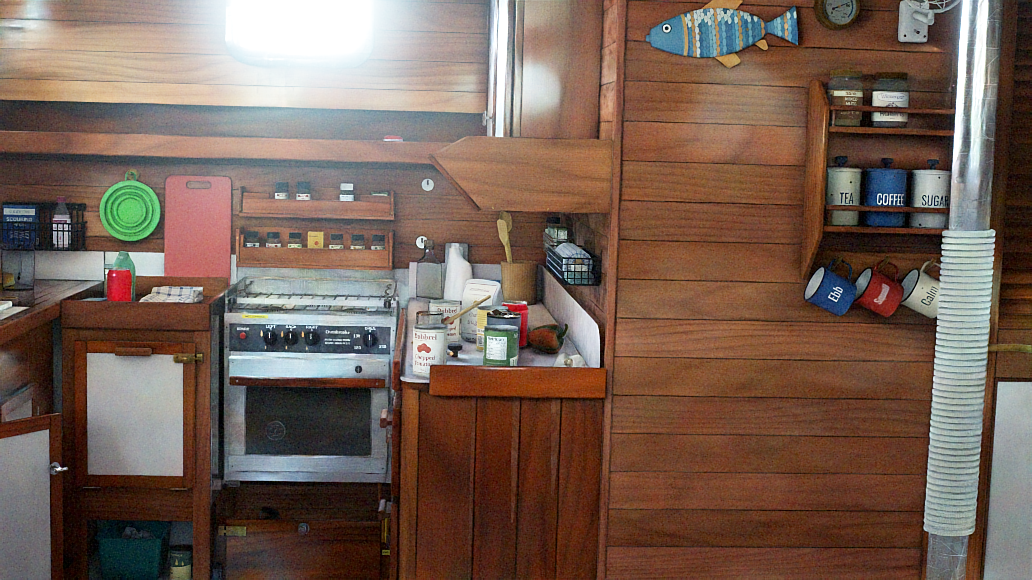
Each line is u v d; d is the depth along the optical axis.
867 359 3.113
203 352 4.033
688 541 3.133
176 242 4.534
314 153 4.391
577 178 3.029
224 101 4.355
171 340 4.028
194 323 4.011
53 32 4.297
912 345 3.117
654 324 3.072
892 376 3.121
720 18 2.994
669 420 3.099
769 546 3.147
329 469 4.101
